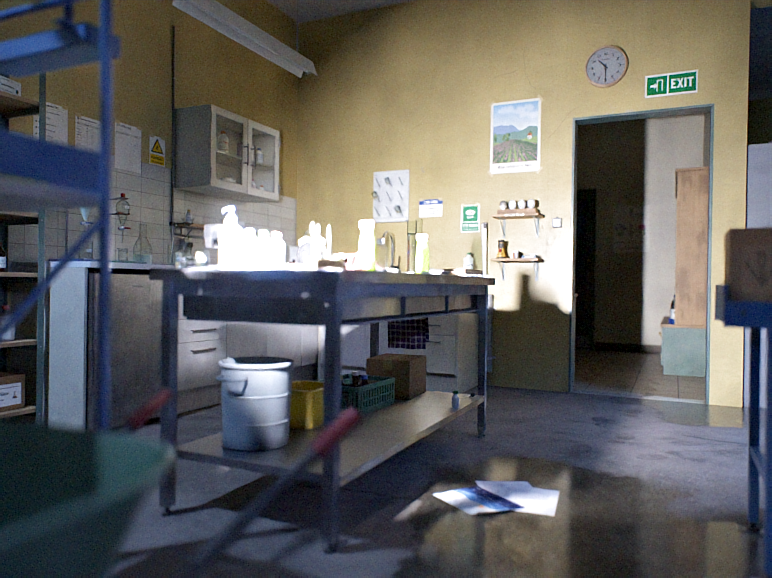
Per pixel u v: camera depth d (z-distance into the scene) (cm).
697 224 564.9
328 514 182.4
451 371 451.3
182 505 220.8
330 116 560.3
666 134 750.9
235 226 199.1
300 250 240.1
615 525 208.0
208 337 387.9
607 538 197.1
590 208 789.4
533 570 174.1
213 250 473.0
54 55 152.5
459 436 326.6
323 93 563.6
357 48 548.6
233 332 409.8
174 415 211.7
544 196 477.9
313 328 500.6
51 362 316.3
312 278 181.5
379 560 178.8
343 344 490.1
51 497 90.6
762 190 418.9
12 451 97.6
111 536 70.8
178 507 218.8
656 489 245.9
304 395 242.3
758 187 419.9
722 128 426.5
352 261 228.2
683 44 437.0
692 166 738.7
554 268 474.6
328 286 182.6
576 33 468.1
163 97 425.2
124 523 72.9
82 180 133.1
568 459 286.3
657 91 443.7
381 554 182.8
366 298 208.7
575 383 513.0
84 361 307.0
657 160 755.0
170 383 209.8
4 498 93.7
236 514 212.8
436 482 249.9
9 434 99.3
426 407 292.5
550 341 475.8
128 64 398.1
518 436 328.6
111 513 68.9
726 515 219.3
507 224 490.3
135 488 69.7
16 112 318.5
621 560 181.5
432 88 517.9
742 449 310.0
